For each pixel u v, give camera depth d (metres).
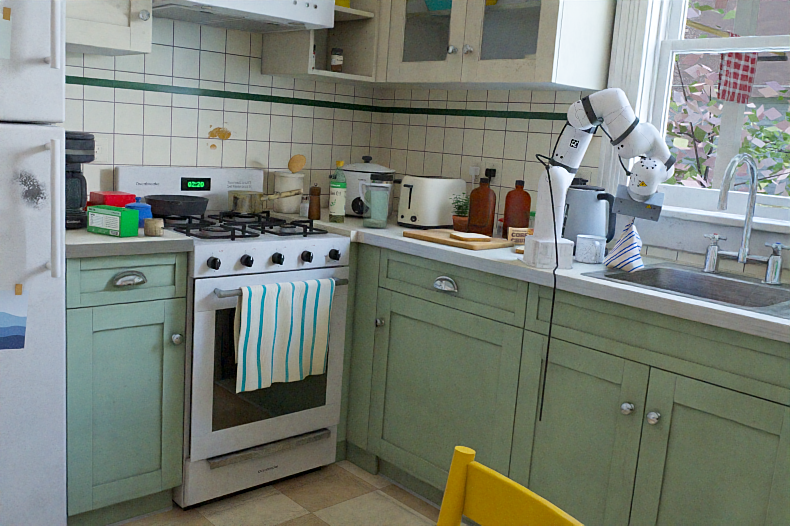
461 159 3.112
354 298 2.759
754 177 2.141
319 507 2.549
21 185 1.841
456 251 2.345
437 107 3.193
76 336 2.090
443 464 2.487
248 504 2.535
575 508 2.113
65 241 2.030
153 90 2.718
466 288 2.365
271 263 2.446
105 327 2.142
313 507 2.546
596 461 2.053
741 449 1.759
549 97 2.776
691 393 1.834
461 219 2.797
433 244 2.462
